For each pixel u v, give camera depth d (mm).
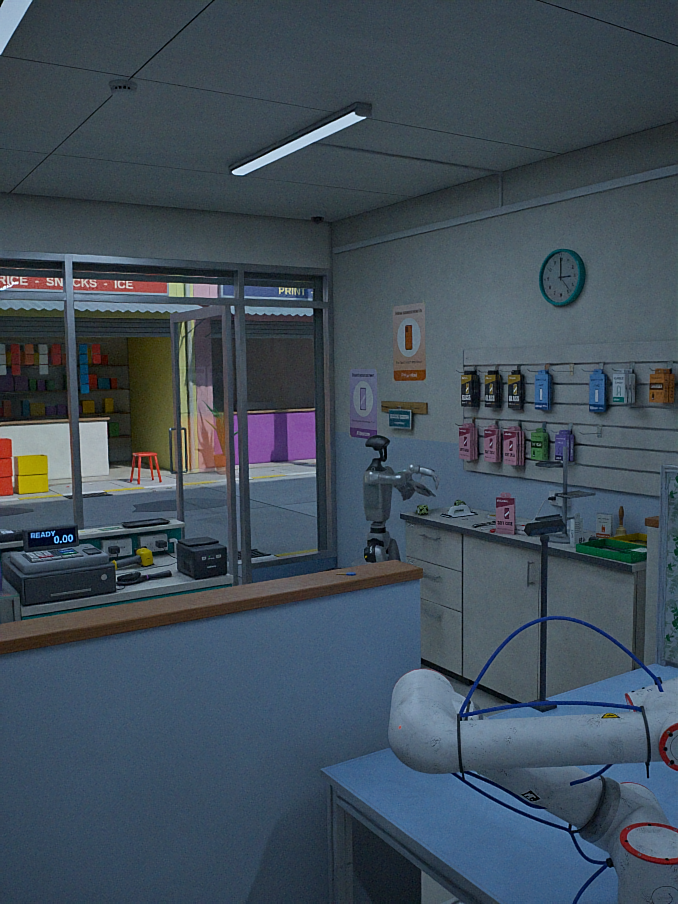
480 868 1619
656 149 3688
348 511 6049
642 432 3837
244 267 5640
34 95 3135
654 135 3691
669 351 3686
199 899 2005
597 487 4082
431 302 5095
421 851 1707
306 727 2135
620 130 3736
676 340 3673
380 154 4072
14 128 3550
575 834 1731
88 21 2484
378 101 3297
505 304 4560
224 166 4306
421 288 5168
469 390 4724
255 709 2050
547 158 4256
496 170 4482
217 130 3656
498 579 4136
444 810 1840
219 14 2457
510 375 4485
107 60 2804
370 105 3329
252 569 5847
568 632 3766
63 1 2343
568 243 4155
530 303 4402
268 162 4054
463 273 4831
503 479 4666
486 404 4636
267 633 2053
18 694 1740
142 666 1884
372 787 1949
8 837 1749
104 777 1855
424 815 1820
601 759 1265
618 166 3867
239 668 2018
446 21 2534
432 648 4625
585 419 4117
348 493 6033
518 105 3367
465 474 4936
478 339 4762
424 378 5202
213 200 5154
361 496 5892
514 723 1298
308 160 4213
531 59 2858
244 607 1996
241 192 4937
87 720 1824
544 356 4319
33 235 4893
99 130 3615
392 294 5425
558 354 4237
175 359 6608
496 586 4152
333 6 2417
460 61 2872
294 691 2107
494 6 2430
